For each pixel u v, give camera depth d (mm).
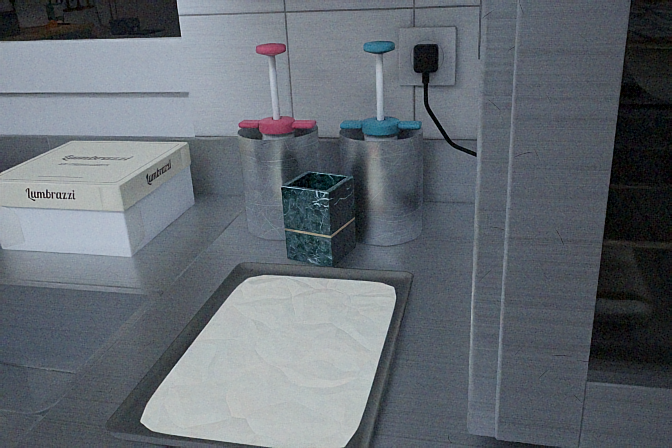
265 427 557
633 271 627
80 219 902
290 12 1003
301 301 759
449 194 1038
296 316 727
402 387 606
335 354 654
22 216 923
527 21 343
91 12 4752
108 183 875
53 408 602
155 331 720
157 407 589
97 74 1258
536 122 362
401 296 758
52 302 844
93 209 888
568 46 343
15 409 604
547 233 385
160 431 559
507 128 402
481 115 404
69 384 637
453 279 800
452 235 924
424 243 903
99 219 895
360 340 676
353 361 641
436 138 1026
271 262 870
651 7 769
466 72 978
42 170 947
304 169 907
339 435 543
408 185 877
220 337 694
